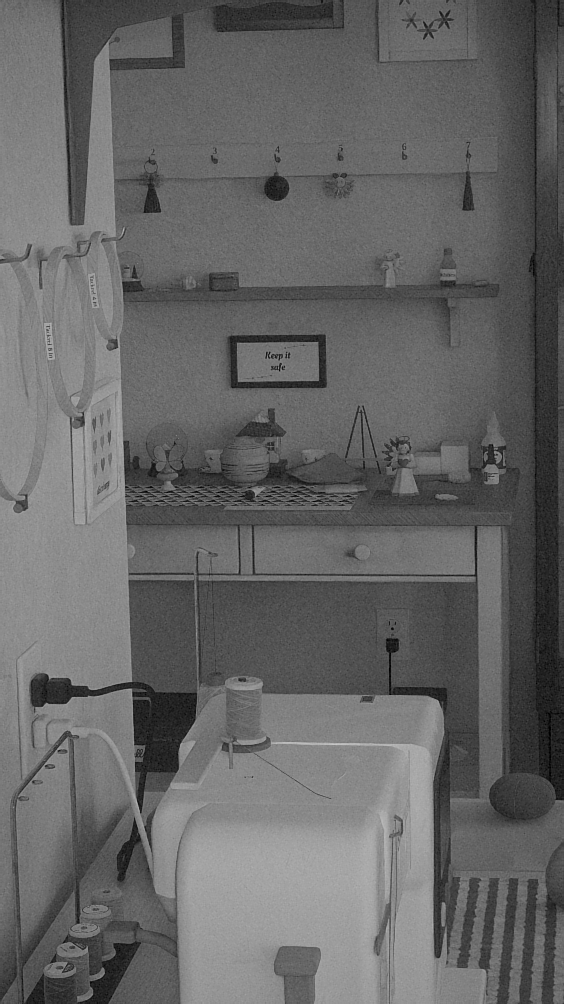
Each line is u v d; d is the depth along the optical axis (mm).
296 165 4454
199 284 4472
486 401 4501
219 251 4523
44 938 1979
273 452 4477
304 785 1424
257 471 4315
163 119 4492
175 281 4547
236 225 4509
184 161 4484
